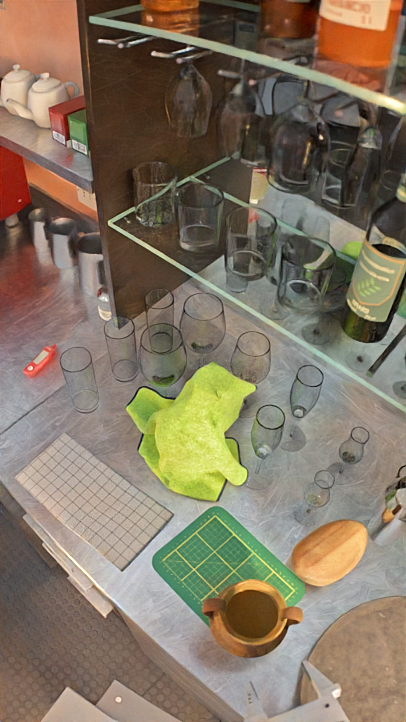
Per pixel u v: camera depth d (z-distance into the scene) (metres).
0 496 1.157
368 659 0.751
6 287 1.323
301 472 0.994
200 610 0.813
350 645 0.769
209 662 0.756
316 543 0.823
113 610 1.390
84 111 0.920
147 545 0.891
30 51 1.132
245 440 1.040
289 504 0.949
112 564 0.864
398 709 0.691
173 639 0.781
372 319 0.681
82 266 1.249
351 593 0.834
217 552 0.883
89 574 0.850
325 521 0.926
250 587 0.730
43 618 1.575
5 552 1.722
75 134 0.926
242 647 0.696
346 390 1.047
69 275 1.356
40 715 1.353
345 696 0.711
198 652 0.767
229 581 0.848
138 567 0.863
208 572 0.858
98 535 0.894
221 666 0.752
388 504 0.791
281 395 1.116
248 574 0.856
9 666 1.452
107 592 0.830
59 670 1.460
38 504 0.933
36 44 1.099
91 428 1.049
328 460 1.012
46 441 1.025
